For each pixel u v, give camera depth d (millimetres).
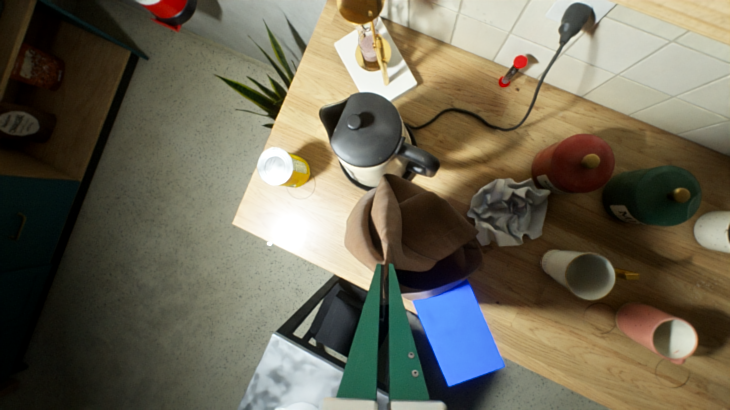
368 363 110
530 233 613
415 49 632
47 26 1610
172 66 1666
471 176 626
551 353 617
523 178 615
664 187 504
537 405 1500
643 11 160
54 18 1604
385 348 1574
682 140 583
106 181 1723
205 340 1680
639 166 592
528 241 617
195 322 1684
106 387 1751
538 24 466
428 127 633
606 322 604
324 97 655
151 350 1716
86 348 1759
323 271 1600
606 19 406
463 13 516
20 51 1429
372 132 421
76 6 1720
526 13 455
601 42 447
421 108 634
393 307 137
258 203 676
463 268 327
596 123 598
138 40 1684
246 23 1067
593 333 607
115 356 1741
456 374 331
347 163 434
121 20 1692
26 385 1808
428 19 575
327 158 657
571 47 483
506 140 617
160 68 1674
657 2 152
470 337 328
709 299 584
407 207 319
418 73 633
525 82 611
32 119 1515
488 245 625
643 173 516
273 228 673
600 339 606
